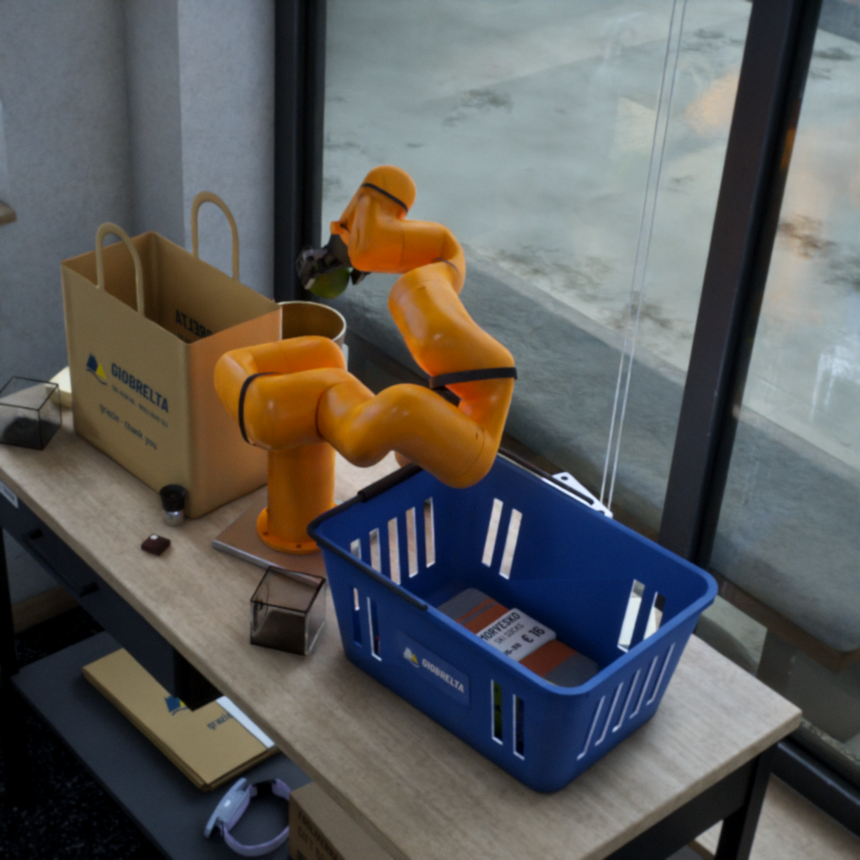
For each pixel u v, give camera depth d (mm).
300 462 2174
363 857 2326
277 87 2912
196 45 2767
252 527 2292
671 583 1979
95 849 2894
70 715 2728
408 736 1979
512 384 1970
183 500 2292
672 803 1923
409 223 2140
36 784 3017
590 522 2043
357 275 2399
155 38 2794
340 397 1983
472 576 2217
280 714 1998
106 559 2235
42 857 2872
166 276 2447
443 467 1905
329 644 2113
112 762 2643
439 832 1851
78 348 2383
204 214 2954
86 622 3410
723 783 2051
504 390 1961
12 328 3012
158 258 2447
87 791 3009
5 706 2825
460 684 1902
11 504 2467
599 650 2091
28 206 2909
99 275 2258
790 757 2452
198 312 2419
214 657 2079
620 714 2027
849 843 2387
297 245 3061
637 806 1903
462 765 1943
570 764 1882
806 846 2377
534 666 2046
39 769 3049
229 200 2978
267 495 2359
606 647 2081
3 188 2886
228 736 2677
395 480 2058
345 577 1974
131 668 2802
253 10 2812
